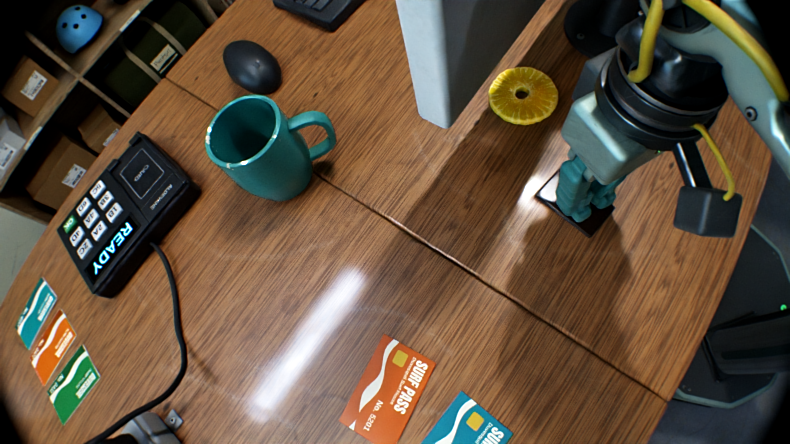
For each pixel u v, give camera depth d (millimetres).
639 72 155
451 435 299
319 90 439
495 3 218
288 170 349
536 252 334
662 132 183
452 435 299
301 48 468
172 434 339
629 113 187
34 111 1245
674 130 179
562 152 358
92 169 481
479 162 371
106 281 384
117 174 427
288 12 496
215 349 363
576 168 241
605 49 377
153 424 332
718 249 302
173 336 377
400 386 318
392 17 455
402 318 338
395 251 359
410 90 414
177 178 400
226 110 343
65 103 1571
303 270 372
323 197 393
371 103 419
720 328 815
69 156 1448
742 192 311
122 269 391
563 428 286
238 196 414
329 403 327
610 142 197
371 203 380
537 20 413
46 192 1424
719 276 295
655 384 282
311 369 340
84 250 394
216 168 433
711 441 957
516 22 264
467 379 312
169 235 417
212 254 398
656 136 183
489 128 381
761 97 113
